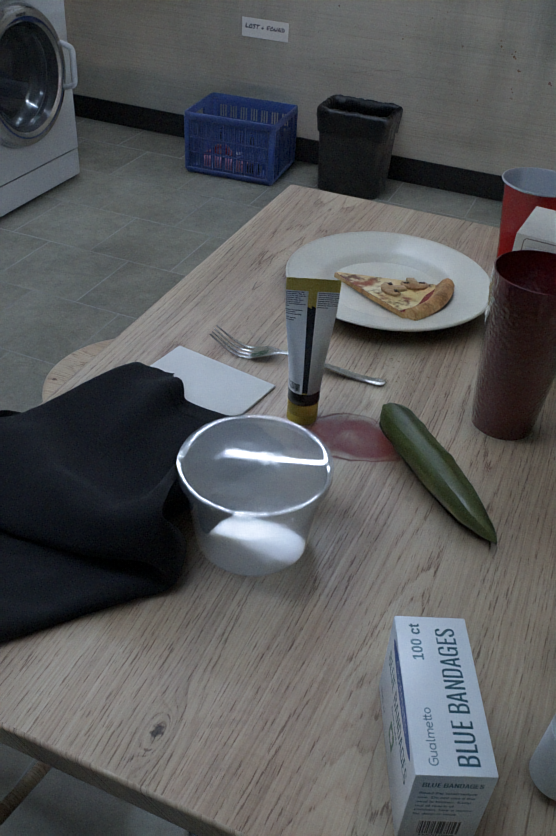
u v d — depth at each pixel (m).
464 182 3.217
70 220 2.851
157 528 0.580
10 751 1.277
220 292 0.979
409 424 0.725
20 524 0.629
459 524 0.682
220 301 0.962
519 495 0.715
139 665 0.556
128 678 0.547
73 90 3.691
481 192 3.212
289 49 3.203
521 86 2.947
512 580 0.635
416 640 0.493
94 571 0.609
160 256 2.667
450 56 2.985
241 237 1.105
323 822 0.477
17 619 0.566
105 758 0.501
